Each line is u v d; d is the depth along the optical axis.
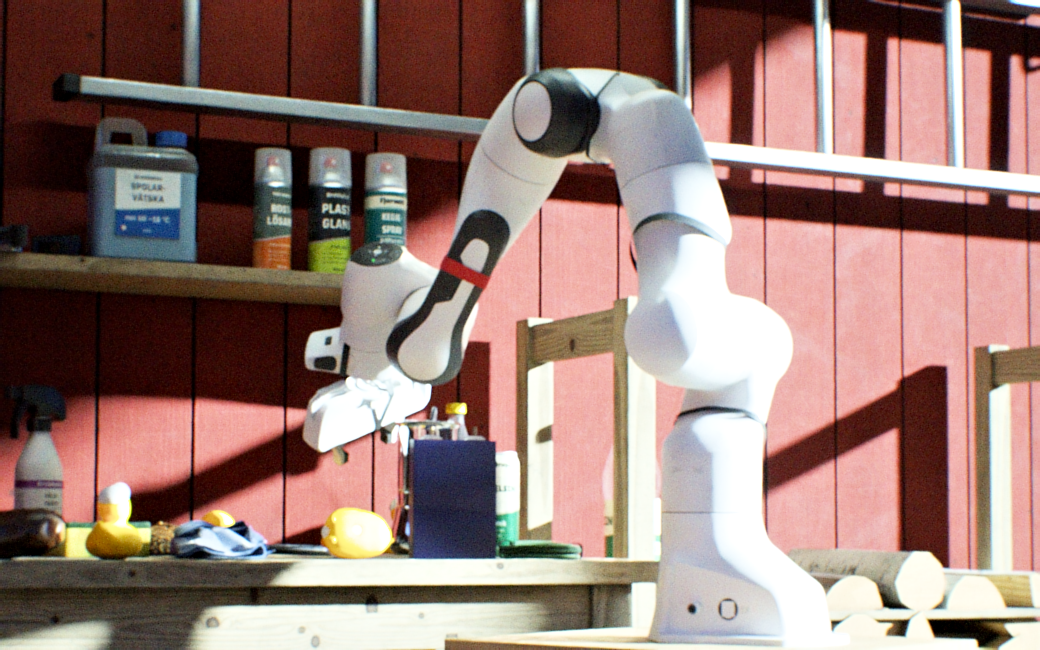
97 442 2.856
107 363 2.860
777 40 3.403
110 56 2.889
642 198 2.201
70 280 2.721
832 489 3.399
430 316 2.470
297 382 2.986
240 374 2.947
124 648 2.257
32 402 2.671
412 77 3.098
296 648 2.347
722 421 2.171
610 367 3.223
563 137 2.253
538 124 2.259
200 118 2.943
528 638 2.184
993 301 3.575
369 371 2.614
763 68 3.395
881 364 3.459
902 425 3.477
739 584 2.094
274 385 2.969
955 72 3.463
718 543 2.124
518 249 3.162
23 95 2.830
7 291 2.804
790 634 2.068
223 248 2.947
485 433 3.117
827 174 3.350
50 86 2.847
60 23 2.859
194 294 2.873
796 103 3.412
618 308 2.806
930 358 3.506
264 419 2.959
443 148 3.114
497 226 2.417
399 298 2.569
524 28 3.106
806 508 3.373
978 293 3.562
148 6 2.918
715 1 3.352
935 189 3.533
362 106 2.947
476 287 2.449
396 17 3.092
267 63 2.994
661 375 2.111
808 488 3.377
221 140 2.955
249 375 2.953
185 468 2.902
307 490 2.983
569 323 2.957
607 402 3.216
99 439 2.849
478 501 2.495
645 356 2.108
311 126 3.019
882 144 3.487
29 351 2.812
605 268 3.229
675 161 2.195
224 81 2.963
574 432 3.187
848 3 3.473
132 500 2.865
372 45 2.980
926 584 3.008
